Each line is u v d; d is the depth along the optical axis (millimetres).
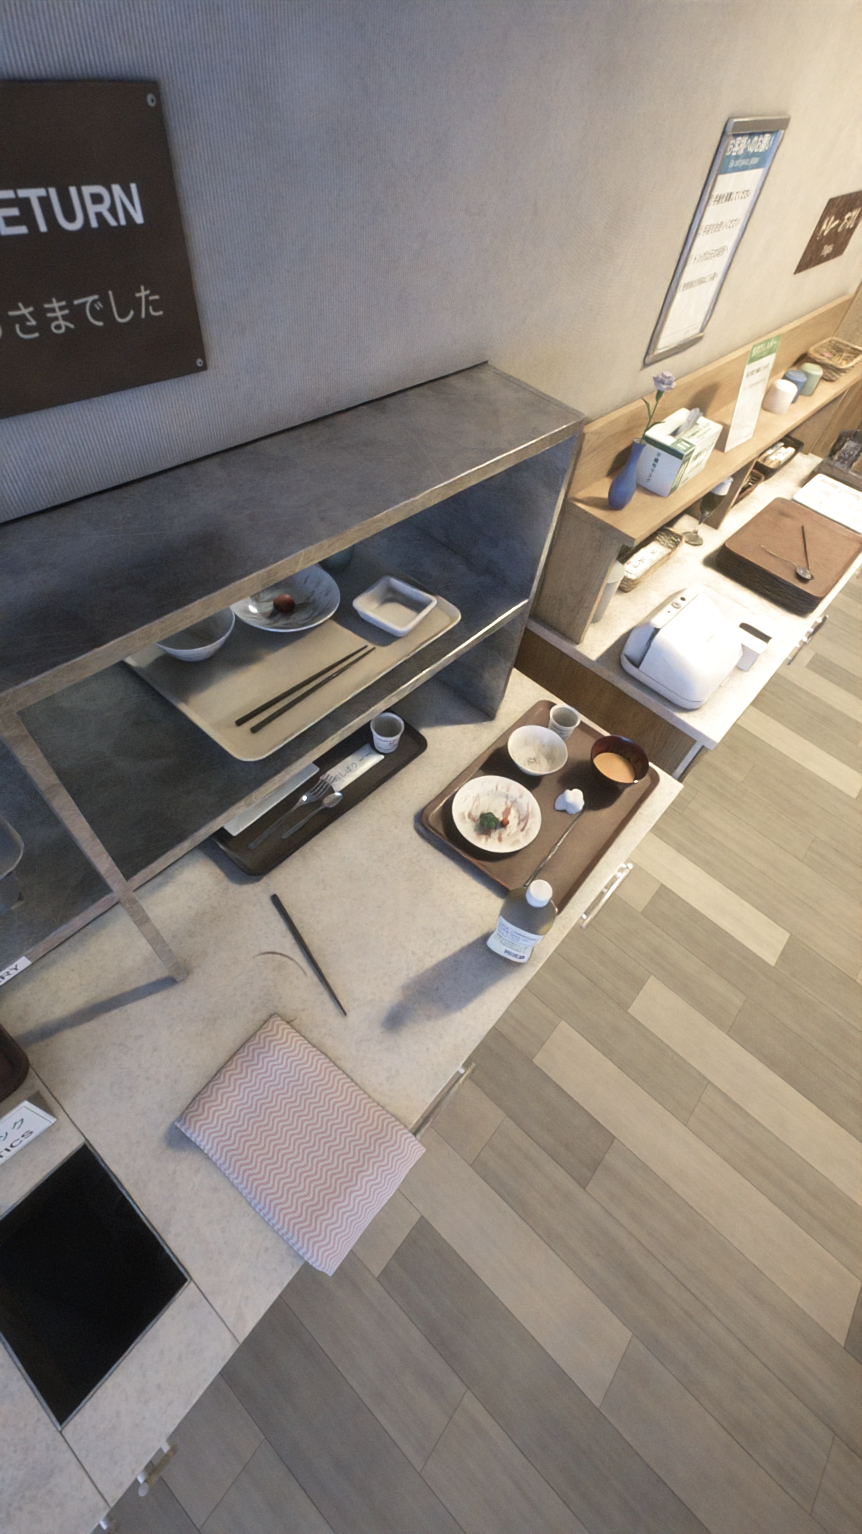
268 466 622
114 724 759
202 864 998
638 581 1570
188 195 477
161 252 479
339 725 811
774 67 961
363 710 832
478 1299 1393
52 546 506
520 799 1141
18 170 396
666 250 1031
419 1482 1223
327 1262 735
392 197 604
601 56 699
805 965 2005
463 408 761
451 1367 1323
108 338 485
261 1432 1229
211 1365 669
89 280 455
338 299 623
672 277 1097
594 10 657
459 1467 1242
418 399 757
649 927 2001
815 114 1145
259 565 531
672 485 1294
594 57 692
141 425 549
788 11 904
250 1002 887
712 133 940
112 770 721
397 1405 1278
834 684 2875
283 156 512
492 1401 1303
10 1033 820
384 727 1181
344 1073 849
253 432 639
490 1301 1394
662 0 718
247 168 497
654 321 1141
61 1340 825
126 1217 1205
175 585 501
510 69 623
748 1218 1565
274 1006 889
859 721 2748
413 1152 818
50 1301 859
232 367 581
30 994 850
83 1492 606
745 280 1338
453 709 1276
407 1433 1258
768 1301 1474
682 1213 1549
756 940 2031
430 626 940
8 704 423
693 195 997
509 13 588
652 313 1118
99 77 404
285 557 543
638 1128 1647
